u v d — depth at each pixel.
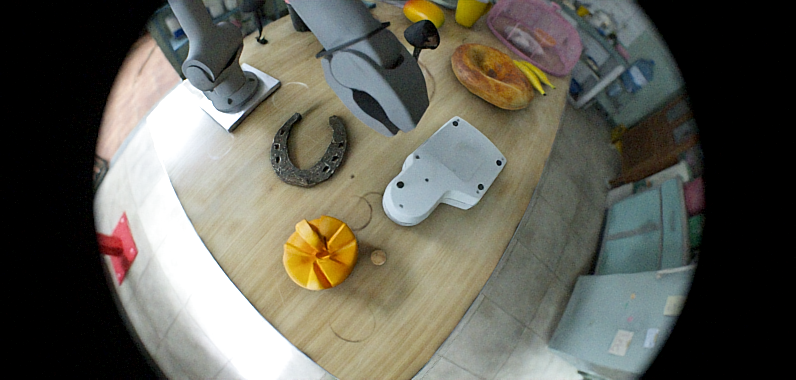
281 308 0.241
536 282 1.085
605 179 1.528
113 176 0.738
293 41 0.400
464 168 0.302
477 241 0.319
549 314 1.030
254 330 0.767
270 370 0.709
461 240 0.316
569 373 0.894
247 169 0.292
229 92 0.286
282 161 0.298
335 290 0.264
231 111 0.305
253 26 1.175
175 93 0.307
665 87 0.987
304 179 0.290
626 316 0.565
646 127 1.190
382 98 0.209
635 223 0.947
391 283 0.279
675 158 0.773
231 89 0.283
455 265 0.302
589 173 1.487
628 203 1.104
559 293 1.085
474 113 0.404
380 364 0.238
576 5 1.092
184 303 0.703
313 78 0.369
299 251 0.228
